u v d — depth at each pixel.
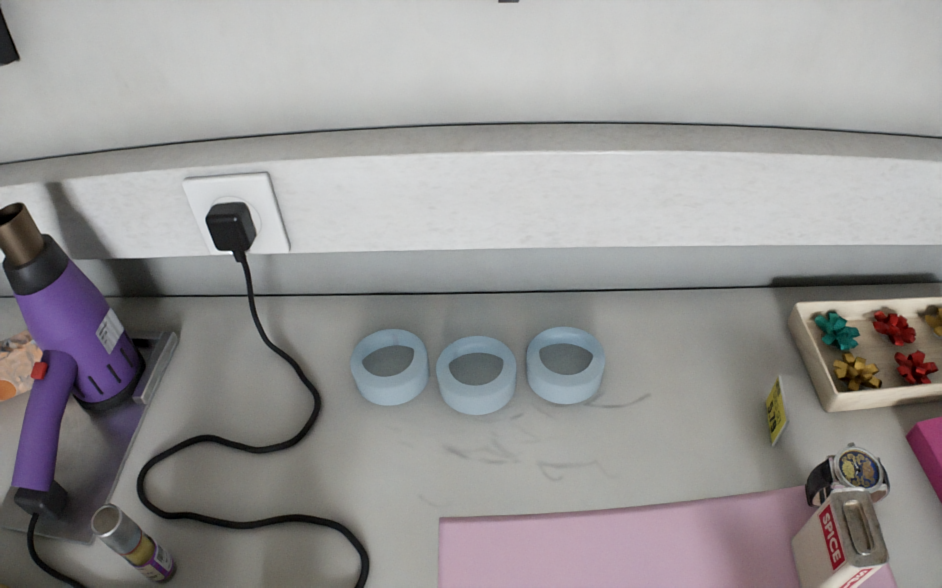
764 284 0.627
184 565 0.402
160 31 0.435
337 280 0.626
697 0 0.424
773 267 0.610
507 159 0.465
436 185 0.482
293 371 0.555
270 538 0.424
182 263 0.610
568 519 0.436
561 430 0.499
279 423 0.509
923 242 0.515
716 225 0.506
